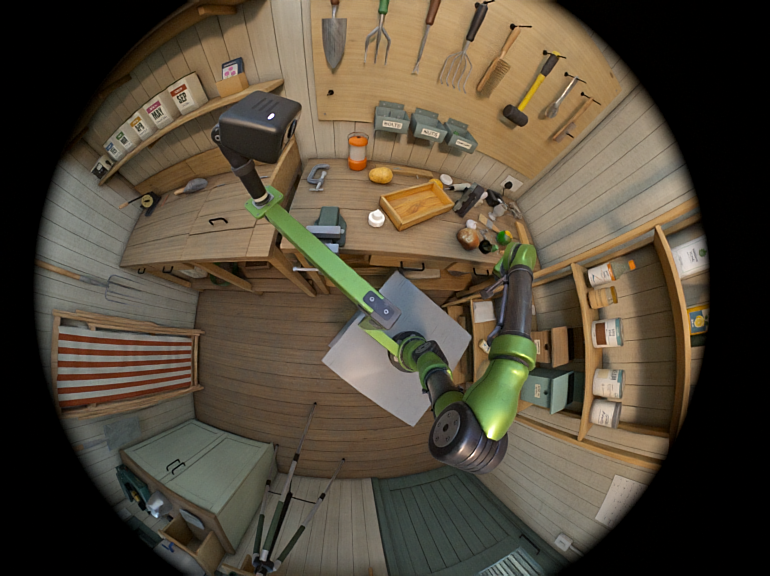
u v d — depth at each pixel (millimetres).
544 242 631
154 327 583
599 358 266
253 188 182
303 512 508
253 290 1105
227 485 369
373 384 587
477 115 376
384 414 1149
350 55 220
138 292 505
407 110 418
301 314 1286
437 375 279
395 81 310
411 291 706
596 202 286
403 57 224
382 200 551
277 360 1160
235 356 1104
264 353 1158
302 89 320
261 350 1160
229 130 77
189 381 815
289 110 102
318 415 1084
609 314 273
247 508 348
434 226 603
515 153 481
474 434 103
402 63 244
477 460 91
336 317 1317
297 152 576
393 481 911
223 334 1132
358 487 828
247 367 1100
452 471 921
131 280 416
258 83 247
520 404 544
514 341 136
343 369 590
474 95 302
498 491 496
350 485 847
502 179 668
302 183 589
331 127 498
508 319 170
